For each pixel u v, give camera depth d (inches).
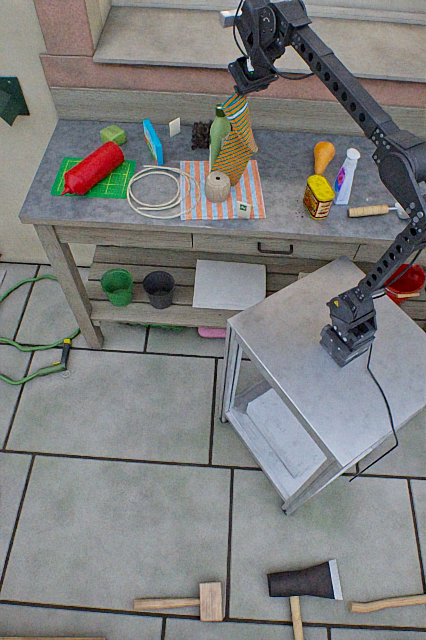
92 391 75.41
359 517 65.81
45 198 52.21
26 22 50.55
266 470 63.88
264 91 55.85
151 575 61.08
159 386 76.24
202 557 62.47
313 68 31.81
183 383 76.66
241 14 35.70
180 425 72.68
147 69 54.26
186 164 55.81
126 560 61.99
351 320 40.22
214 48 53.76
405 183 27.81
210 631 57.72
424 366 44.93
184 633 57.53
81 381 76.33
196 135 56.43
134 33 55.05
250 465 69.55
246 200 52.58
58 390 75.33
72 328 81.91
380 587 60.92
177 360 78.98
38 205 51.56
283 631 57.91
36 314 83.33
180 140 58.61
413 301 74.65
